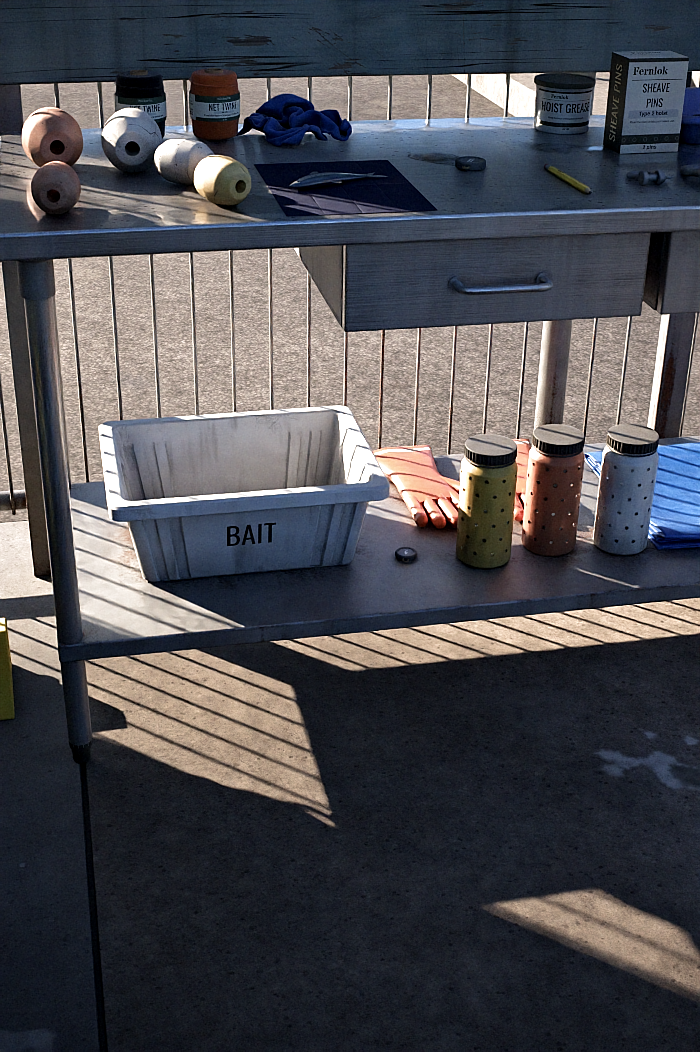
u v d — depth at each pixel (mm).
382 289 1902
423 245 1884
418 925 1885
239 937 1858
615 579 2273
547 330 2786
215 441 2420
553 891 1948
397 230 1836
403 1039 1709
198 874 1966
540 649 2504
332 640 2518
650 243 2025
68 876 1956
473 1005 1760
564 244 1928
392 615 2169
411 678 2415
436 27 2340
